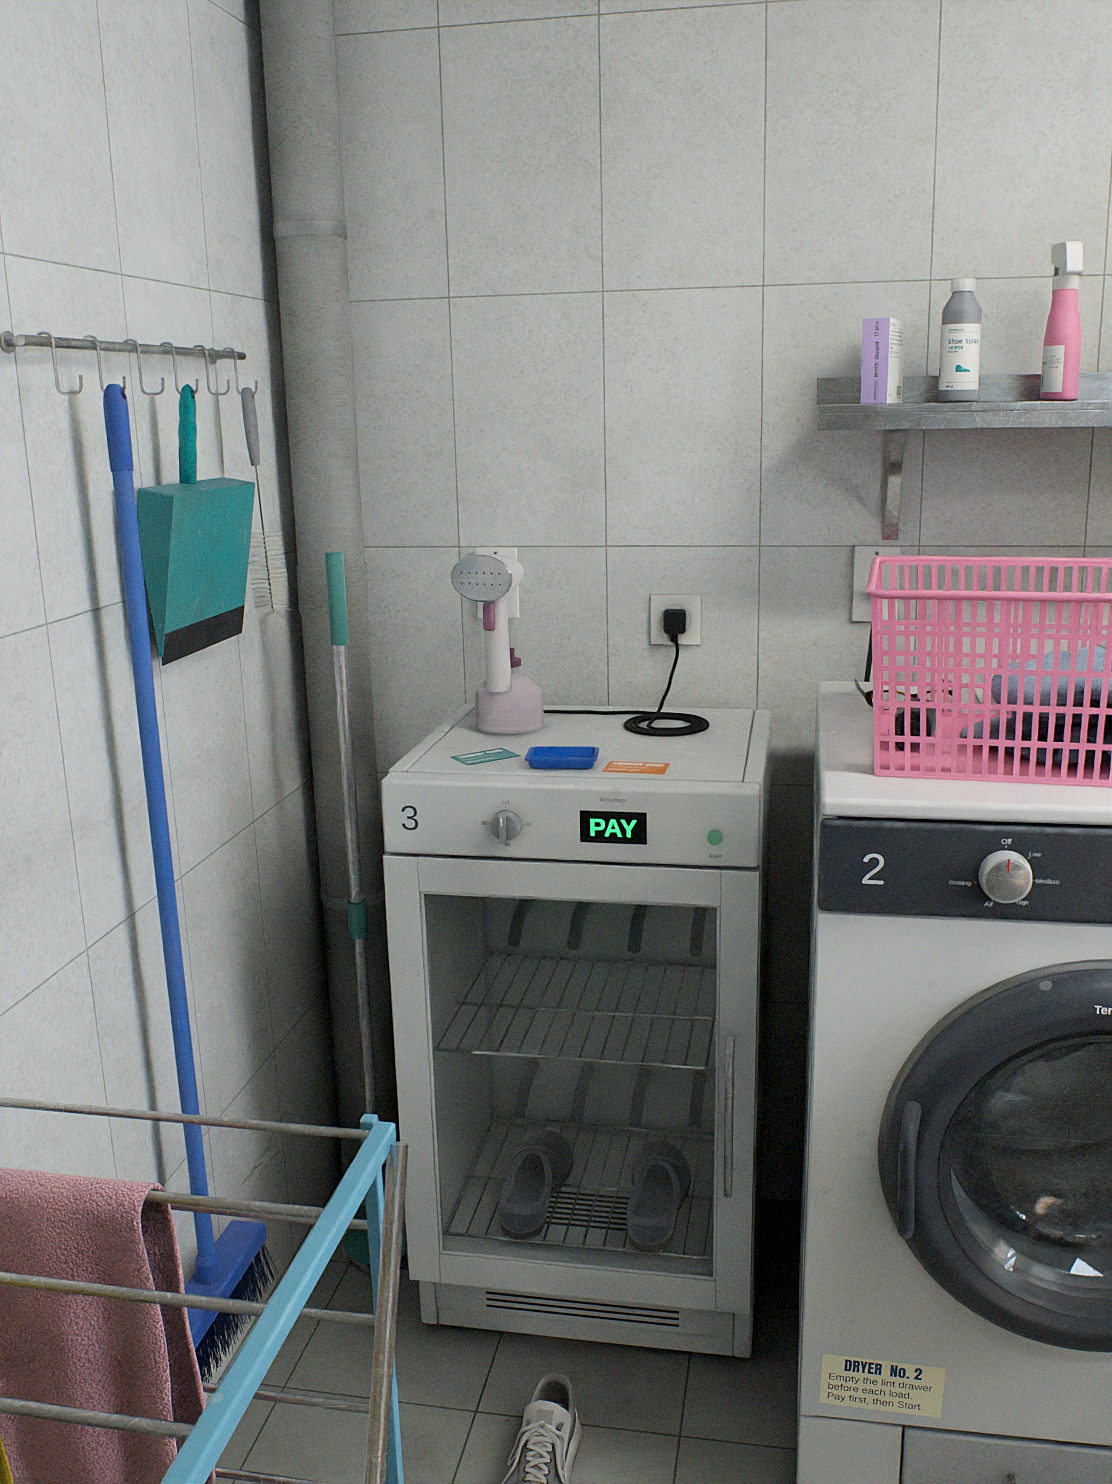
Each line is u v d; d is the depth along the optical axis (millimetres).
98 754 1576
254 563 2014
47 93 1427
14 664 1401
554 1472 1690
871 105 1883
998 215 1890
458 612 2195
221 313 1875
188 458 1663
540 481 2113
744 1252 1837
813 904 1642
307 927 2272
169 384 1727
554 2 1925
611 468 2087
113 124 1566
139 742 1675
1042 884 1397
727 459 2050
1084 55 1816
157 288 1687
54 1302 890
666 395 2042
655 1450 1800
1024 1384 1562
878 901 1435
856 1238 1553
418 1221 1925
